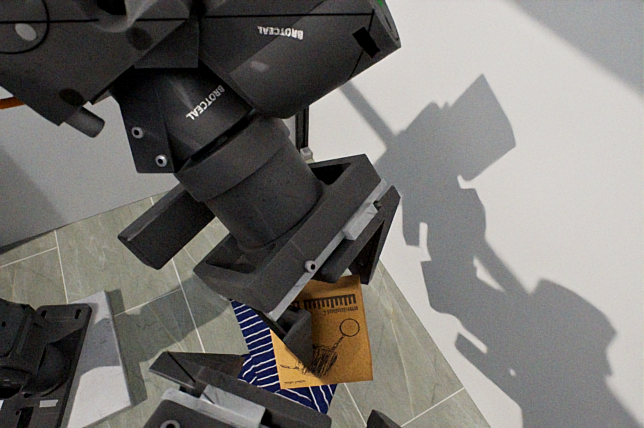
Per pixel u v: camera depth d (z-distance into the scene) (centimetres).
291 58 14.7
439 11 35.8
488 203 39.1
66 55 13.1
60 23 12.2
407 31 40.8
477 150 37.8
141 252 22.7
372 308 63.8
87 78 13.9
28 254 66.3
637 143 24.9
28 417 50.6
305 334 21.3
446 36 36.2
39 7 11.8
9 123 52.4
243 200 19.0
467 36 34.0
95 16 12.5
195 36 13.6
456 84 37.2
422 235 52.8
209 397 14.1
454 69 36.7
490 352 48.3
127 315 61.3
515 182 35.0
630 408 32.6
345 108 59.8
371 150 57.1
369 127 55.2
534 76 29.7
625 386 32.3
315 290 28.4
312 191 20.6
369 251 26.9
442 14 35.6
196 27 13.4
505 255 39.6
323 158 75.8
